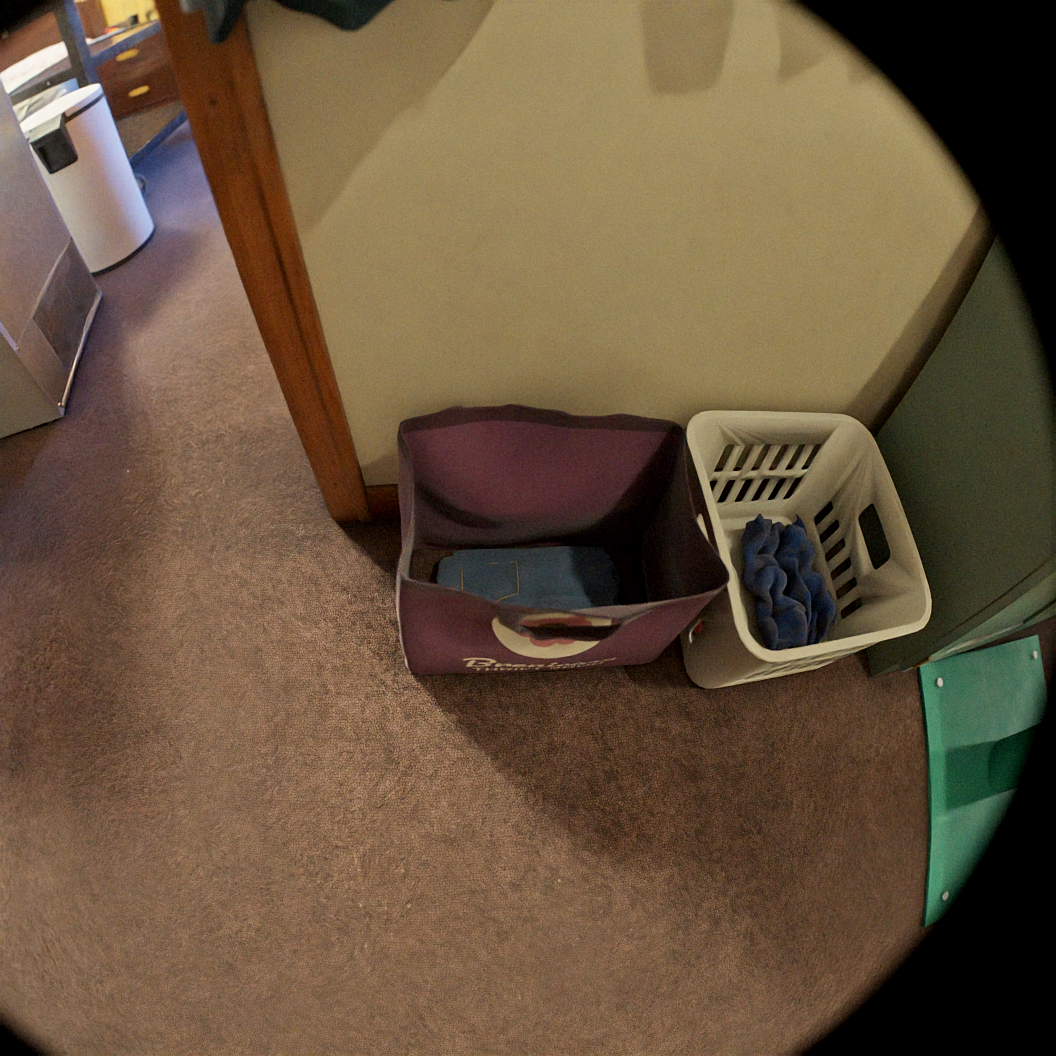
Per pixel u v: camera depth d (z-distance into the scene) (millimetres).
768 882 661
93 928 686
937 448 606
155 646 932
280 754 837
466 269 584
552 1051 572
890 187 399
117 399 1225
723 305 608
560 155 455
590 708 837
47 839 762
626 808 758
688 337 661
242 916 711
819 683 805
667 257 555
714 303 607
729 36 306
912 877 591
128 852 759
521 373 730
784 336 642
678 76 359
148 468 1116
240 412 1163
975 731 680
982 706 699
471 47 357
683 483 646
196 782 818
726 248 533
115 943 675
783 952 592
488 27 338
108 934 683
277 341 649
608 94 389
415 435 741
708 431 771
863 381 699
